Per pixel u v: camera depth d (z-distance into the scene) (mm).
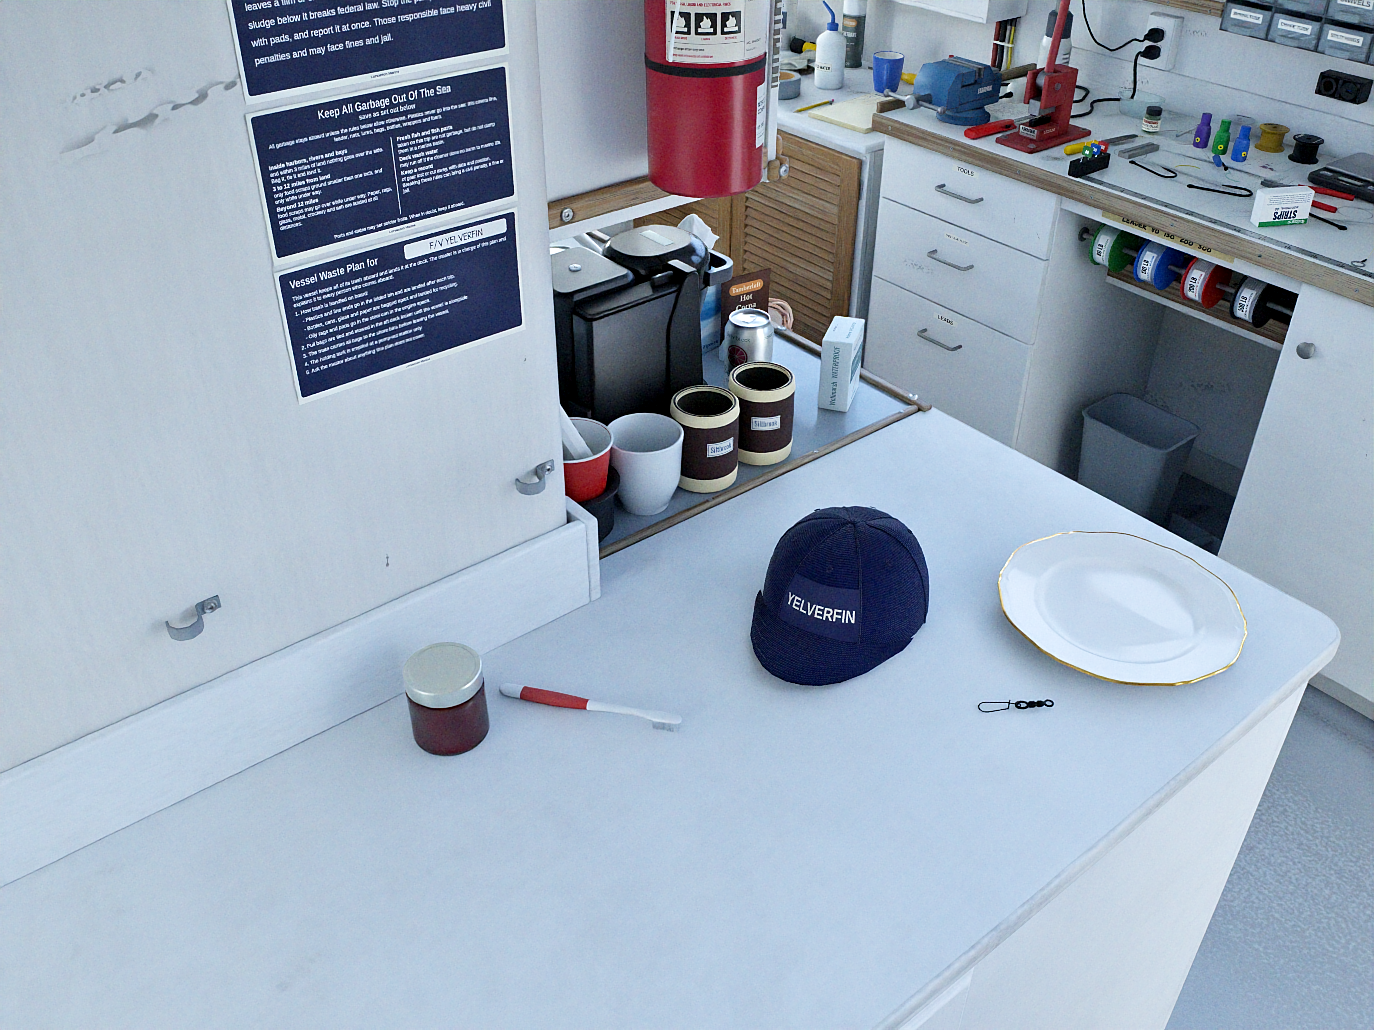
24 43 759
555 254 1481
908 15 3392
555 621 1306
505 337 1112
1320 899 2102
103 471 923
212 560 1020
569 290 1397
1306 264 2144
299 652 1105
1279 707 1320
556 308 1398
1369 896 2107
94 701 1007
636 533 1428
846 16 3413
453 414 1114
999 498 1504
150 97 823
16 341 838
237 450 988
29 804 993
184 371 928
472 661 1130
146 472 946
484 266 1060
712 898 1015
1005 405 2856
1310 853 2186
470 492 1169
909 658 1261
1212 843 1406
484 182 1022
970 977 1009
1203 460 3167
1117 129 2746
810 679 1209
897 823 1082
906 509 1483
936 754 1151
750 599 1339
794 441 1609
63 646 966
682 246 1490
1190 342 3057
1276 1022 1908
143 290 880
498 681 1229
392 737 1163
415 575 1172
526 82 1006
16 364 845
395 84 931
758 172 1123
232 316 933
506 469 1185
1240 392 2997
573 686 1224
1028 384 2806
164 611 1012
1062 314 2763
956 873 1037
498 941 978
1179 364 3105
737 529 1446
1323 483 2295
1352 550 2297
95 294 859
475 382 1113
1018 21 3123
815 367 1778
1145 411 2933
